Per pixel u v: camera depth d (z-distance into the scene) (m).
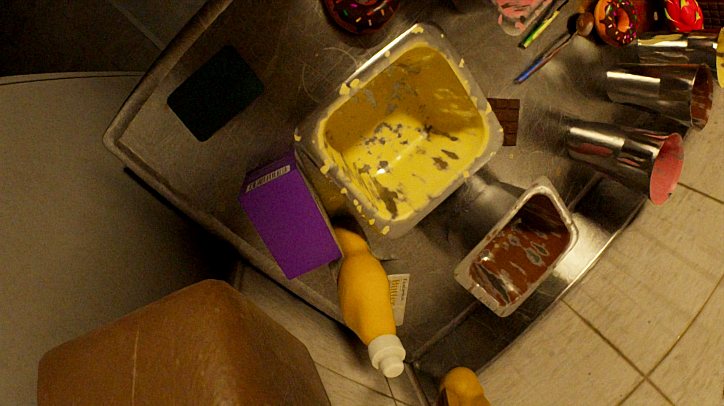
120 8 0.907
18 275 0.169
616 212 0.452
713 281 0.271
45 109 0.314
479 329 0.522
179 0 0.959
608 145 0.379
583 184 0.509
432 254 0.484
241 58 0.303
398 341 0.257
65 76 0.405
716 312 0.247
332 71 0.357
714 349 0.224
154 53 1.010
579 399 0.335
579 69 0.422
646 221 0.410
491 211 0.408
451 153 0.354
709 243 0.300
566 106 0.442
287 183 0.303
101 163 0.361
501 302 0.426
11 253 0.173
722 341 0.220
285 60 0.341
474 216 0.431
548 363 0.405
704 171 0.354
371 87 0.373
